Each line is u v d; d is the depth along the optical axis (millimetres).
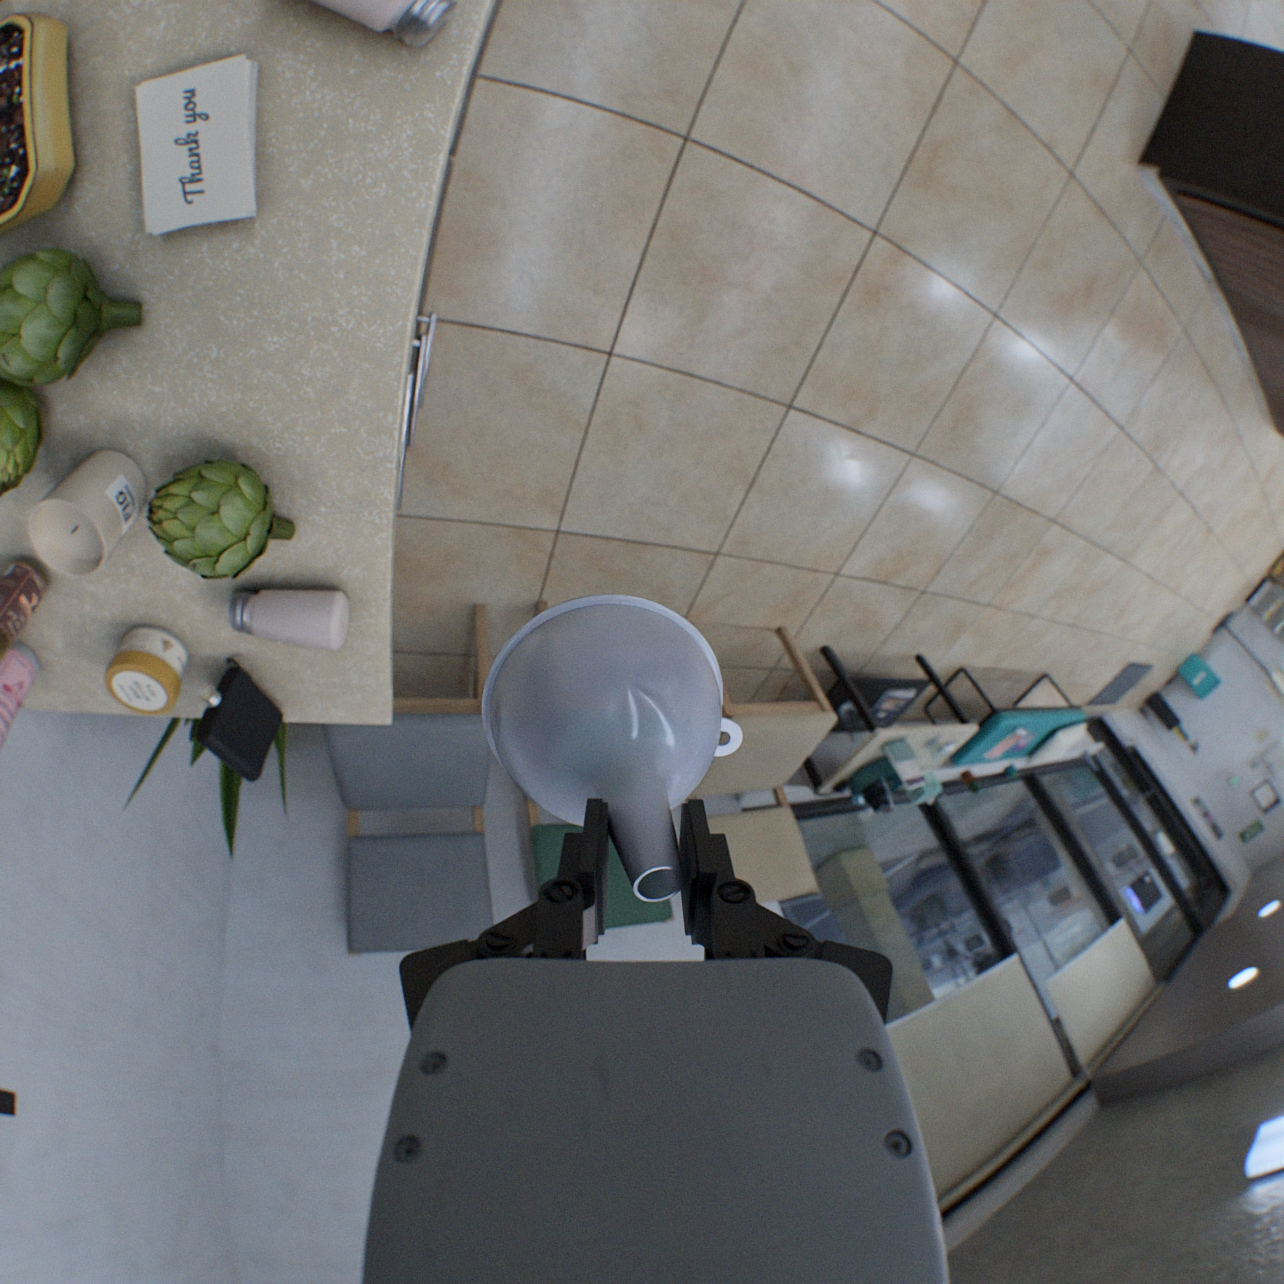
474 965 106
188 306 248
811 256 1059
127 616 400
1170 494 2082
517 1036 88
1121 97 665
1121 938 2387
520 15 552
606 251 976
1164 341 1353
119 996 618
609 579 1701
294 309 280
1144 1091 1349
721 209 945
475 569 1538
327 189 229
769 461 1503
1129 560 2447
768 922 135
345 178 228
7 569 293
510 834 1803
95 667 424
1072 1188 1024
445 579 1535
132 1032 625
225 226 221
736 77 715
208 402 302
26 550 309
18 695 351
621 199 894
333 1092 1048
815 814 2485
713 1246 50
